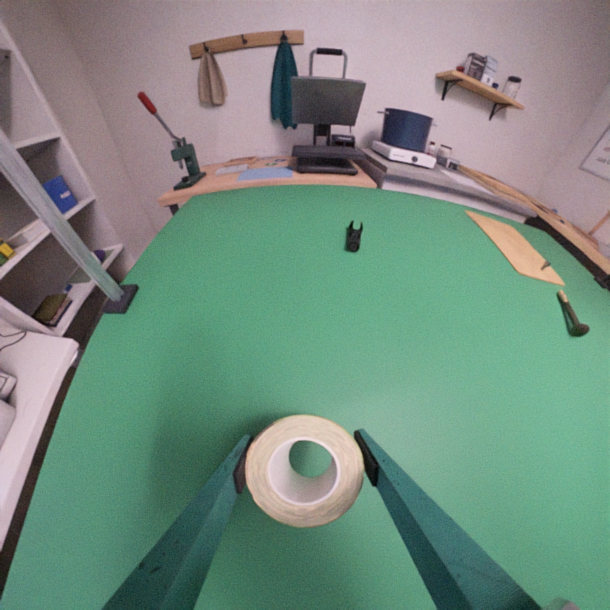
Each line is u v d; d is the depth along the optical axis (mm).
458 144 813
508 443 121
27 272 379
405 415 164
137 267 315
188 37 391
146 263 321
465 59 411
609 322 198
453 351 205
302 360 207
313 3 327
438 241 361
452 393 172
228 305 254
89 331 716
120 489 101
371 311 246
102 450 121
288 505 52
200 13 315
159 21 298
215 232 372
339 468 60
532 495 78
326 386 189
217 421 163
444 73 466
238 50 487
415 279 284
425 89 599
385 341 219
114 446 127
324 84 480
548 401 136
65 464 97
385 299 259
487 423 142
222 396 180
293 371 199
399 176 633
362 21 378
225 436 155
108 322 232
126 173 905
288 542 93
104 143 650
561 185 673
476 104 581
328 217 400
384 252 325
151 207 1172
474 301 255
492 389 166
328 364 204
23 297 366
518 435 123
